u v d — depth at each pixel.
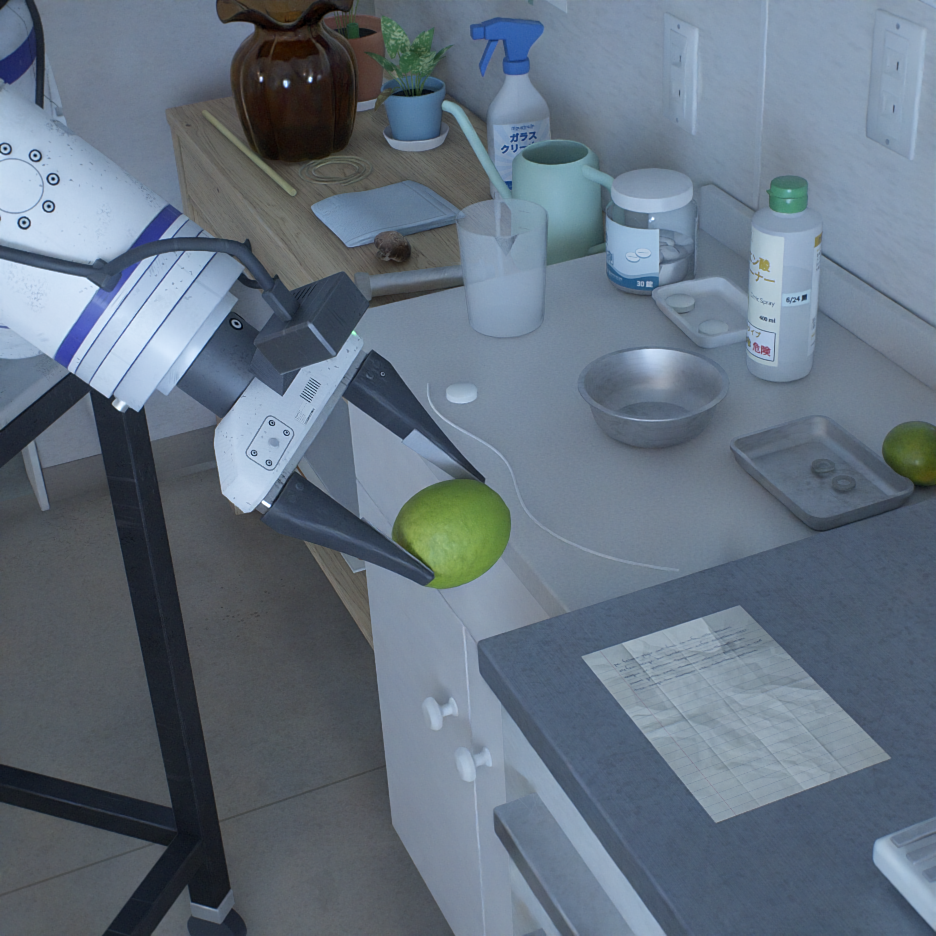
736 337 1.605
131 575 1.725
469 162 2.259
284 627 2.583
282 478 0.849
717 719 1.076
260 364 0.838
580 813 1.047
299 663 2.505
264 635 2.568
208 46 2.637
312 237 2.075
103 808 1.962
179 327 0.818
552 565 1.316
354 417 1.754
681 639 1.148
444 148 2.308
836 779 1.024
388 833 2.192
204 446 2.978
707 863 0.970
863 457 1.407
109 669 2.517
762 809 1.005
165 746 1.850
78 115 2.605
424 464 1.563
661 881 0.960
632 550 1.328
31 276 0.807
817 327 1.633
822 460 1.416
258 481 0.831
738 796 1.015
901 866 0.928
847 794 1.013
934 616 1.156
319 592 2.656
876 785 1.018
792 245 1.532
